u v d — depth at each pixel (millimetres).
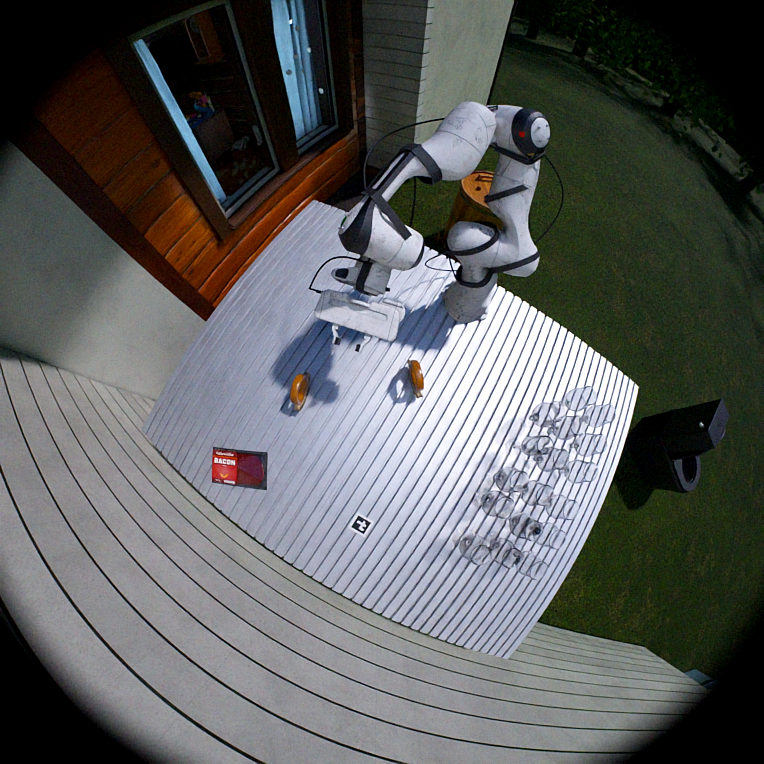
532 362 974
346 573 791
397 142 2019
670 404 1871
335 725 317
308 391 936
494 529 831
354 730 318
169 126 734
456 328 999
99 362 1074
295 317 1003
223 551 780
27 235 459
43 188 431
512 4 1263
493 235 646
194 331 1741
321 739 268
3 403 386
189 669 288
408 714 413
